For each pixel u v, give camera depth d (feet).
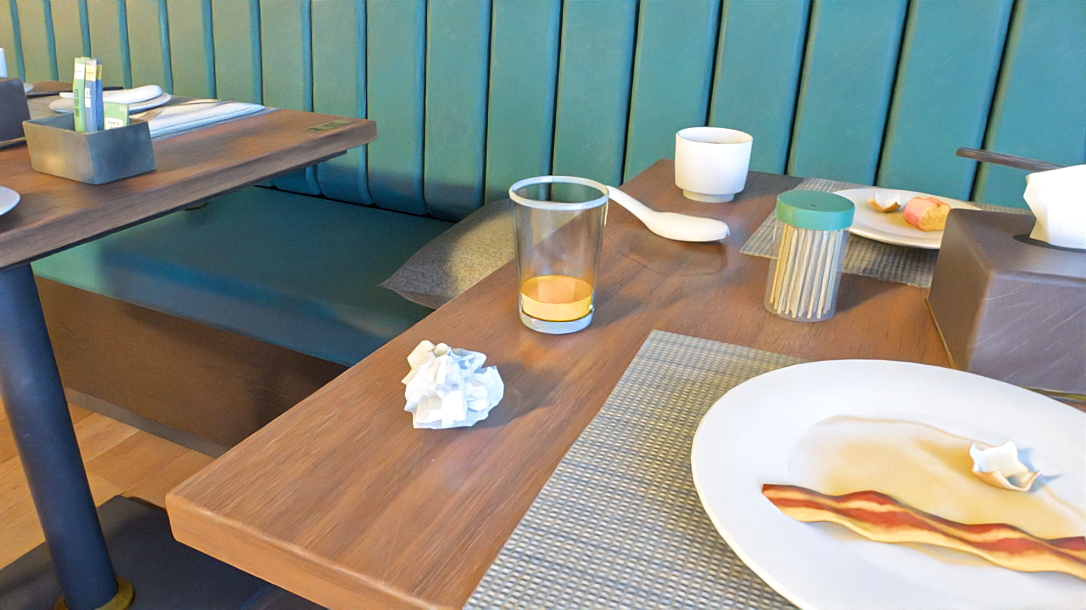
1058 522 1.104
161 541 4.554
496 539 1.119
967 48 3.690
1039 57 3.574
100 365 5.260
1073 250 1.500
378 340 3.918
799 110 4.109
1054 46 3.537
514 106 4.786
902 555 1.043
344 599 1.081
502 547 1.105
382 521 1.148
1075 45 3.500
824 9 3.912
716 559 1.080
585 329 1.720
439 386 1.323
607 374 1.546
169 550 4.489
